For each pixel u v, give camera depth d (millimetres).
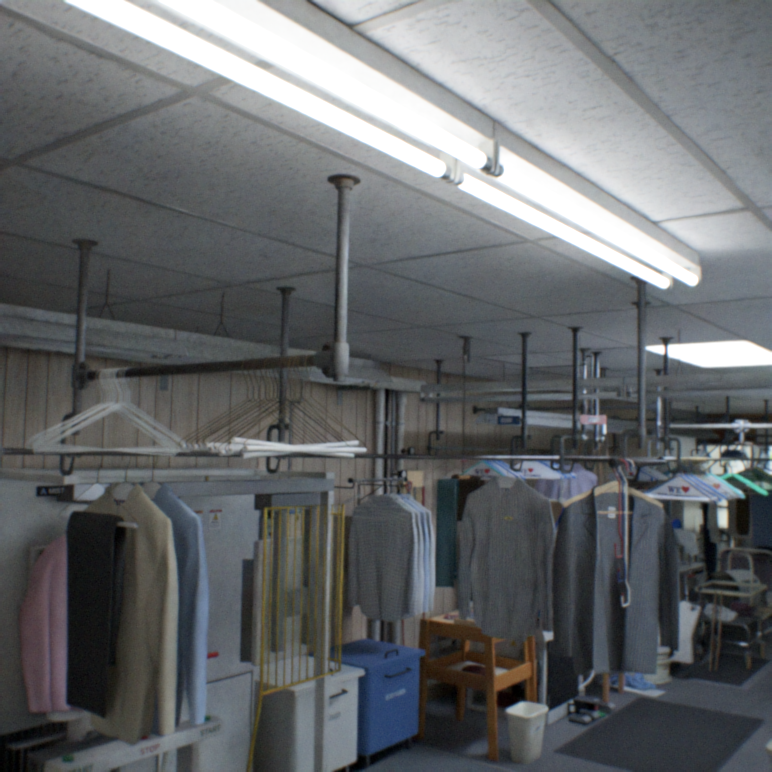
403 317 3810
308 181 1883
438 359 5517
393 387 5498
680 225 2177
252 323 4088
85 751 2934
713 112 1444
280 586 3725
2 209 2141
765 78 1303
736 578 7956
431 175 1826
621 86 1351
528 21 1155
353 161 1742
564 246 2430
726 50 1217
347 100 1329
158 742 3090
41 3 1125
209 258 2681
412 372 6085
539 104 1434
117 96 1436
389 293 3230
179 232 2356
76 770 2814
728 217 2091
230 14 994
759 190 1865
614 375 6414
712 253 2467
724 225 2165
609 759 4995
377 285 3077
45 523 3414
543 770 4826
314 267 2797
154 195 2008
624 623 3483
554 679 5687
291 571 3886
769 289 2979
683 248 2354
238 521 4266
